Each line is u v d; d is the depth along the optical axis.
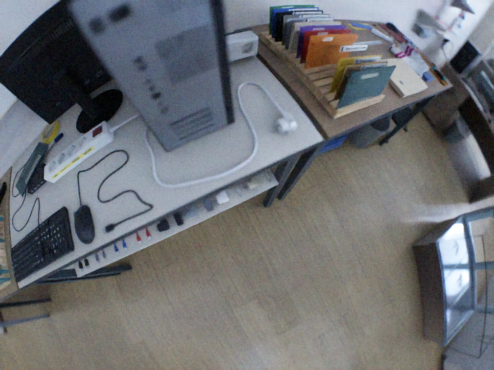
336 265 1.213
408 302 1.079
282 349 1.053
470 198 1.299
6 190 0.453
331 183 1.376
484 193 1.069
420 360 0.861
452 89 1.043
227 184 0.440
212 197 0.773
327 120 0.486
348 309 1.115
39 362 0.800
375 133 1.184
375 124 1.345
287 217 1.315
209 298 1.171
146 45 0.194
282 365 1.012
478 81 0.883
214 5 0.177
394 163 1.420
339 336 1.057
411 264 1.171
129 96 0.256
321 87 0.478
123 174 0.452
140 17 0.152
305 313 1.127
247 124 0.482
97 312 1.105
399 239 1.238
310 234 1.279
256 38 0.470
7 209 0.427
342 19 0.689
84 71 0.357
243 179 0.459
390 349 0.966
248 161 0.449
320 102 0.502
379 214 1.301
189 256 1.251
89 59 0.337
